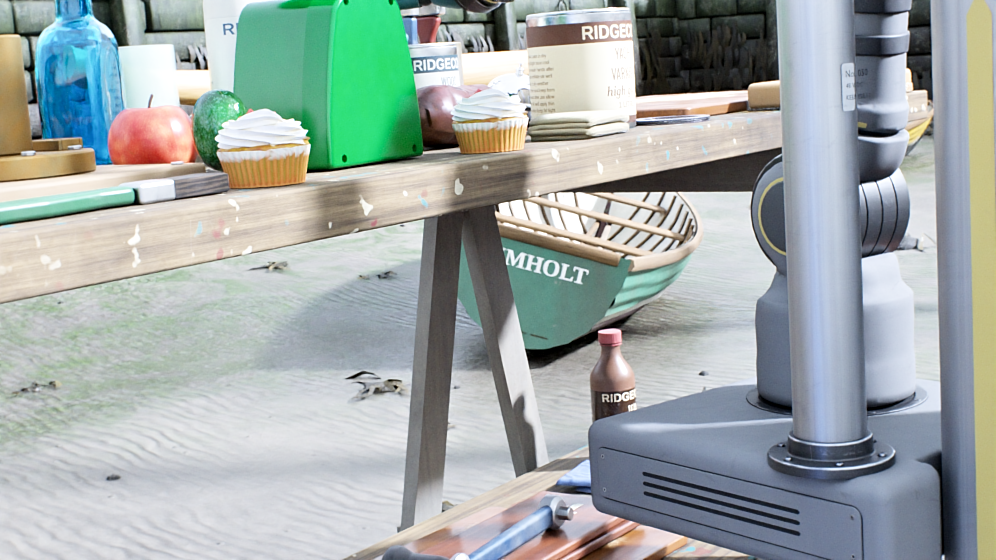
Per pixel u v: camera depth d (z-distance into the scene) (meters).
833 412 1.020
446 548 1.739
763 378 1.222
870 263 1.182
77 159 1.027
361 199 1.049
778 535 1.059
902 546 0.997
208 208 0.929
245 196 0.960
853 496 1.001
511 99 1.253
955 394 1.008
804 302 1.017
